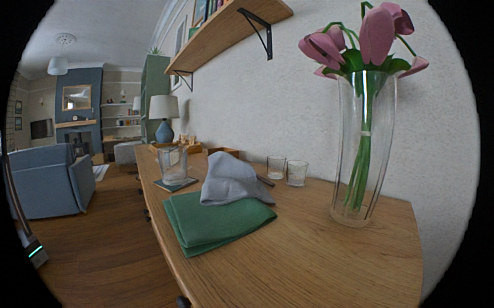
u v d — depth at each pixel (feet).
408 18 0.229
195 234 0.565
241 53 2.033
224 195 0.875
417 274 0.193
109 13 4.131
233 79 2.250
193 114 3.559
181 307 0.448
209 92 2.859
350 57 0.504
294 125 1.566
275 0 1.066
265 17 1.382
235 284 0.383
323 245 0.534
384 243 0.438
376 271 0.318
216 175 1.327
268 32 1.581
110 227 3.452
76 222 3.055
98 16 3.913
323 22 1.070
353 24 0.864
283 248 0.549
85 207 3.573
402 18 0.256
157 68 4.629
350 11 0.831
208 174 1.356
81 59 7.259
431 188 0.578
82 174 3.941
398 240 0.417
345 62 0.548
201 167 1.734
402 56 0.638
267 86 1.769
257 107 1.945
